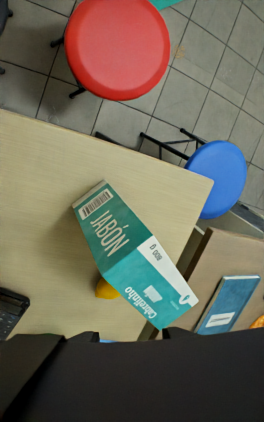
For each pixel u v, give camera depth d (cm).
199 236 62.0
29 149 37.0
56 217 43.0
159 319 33.5
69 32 56.1
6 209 39.3
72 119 107.0
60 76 98.0
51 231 43.7
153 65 65.9
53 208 42.1
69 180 41.2
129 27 59.5
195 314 69.0
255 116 139.9
